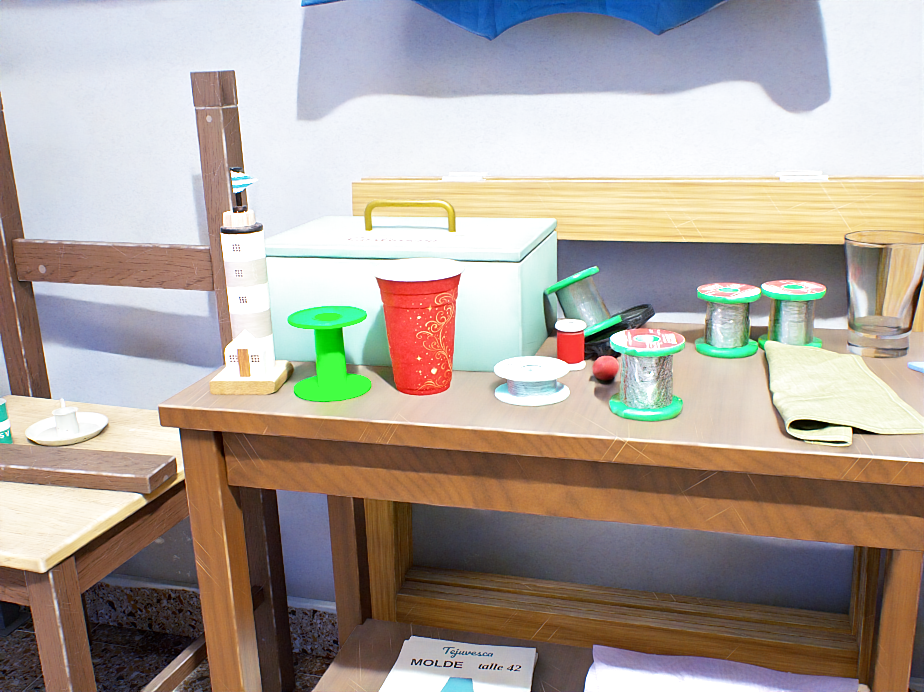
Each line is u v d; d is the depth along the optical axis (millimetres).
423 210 1184
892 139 1096
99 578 1034
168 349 1453
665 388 767
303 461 841
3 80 1398
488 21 1123
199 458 859
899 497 705
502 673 1093
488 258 864
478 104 1215
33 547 956
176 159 1356
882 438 713
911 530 710
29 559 941
